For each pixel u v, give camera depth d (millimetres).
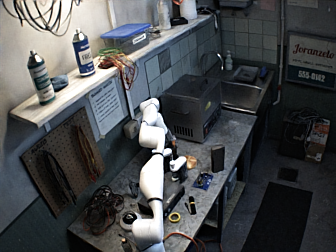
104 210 1261
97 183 1431
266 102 2340
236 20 2429
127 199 1407
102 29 1227
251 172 2587
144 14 1482
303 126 2385
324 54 2065
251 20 2350
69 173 1211
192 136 1718
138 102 1627
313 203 2120
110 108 1409
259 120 2165
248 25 2396
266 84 2271
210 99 1672
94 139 1327
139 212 1324
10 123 897
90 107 1281
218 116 1801
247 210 2210
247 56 2589
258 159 2726
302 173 2453
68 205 1234
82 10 1084
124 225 1219
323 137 2340
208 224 1964
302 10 2025
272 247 1847
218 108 1835
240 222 2117
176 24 1561
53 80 946
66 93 926
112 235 1214
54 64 1032
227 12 2431
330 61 2065
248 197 2330
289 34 2153
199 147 1703
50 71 1022
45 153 1014
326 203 2082
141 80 1606
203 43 2268
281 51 2338
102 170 1427
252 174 2562
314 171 2441
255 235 1977
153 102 1388
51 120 1082
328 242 1747
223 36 2601
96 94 1294
